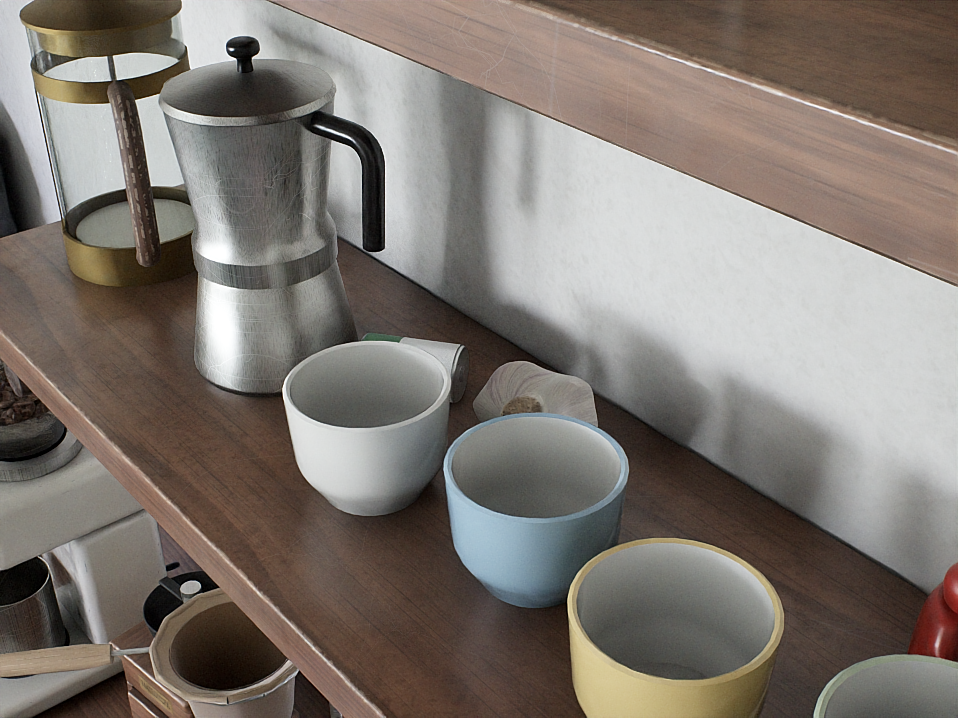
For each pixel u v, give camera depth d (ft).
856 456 1.986
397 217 2.802
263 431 2.349
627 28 0.958
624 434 2.327
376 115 2.727
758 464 2.167
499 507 2.068
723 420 2.198
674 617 1.812
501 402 2.177
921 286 1.781
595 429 1.984
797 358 2.012
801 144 0.851
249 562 2.040
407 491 2.087
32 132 4.522
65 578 4.066
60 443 3.767
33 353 2.593
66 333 2.659
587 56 0.984
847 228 0.845
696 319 2.163
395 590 1.980
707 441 2.249
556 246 2.395
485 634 1.897
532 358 2.553
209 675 3.176
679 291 2.173
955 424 1.817
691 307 2.163
